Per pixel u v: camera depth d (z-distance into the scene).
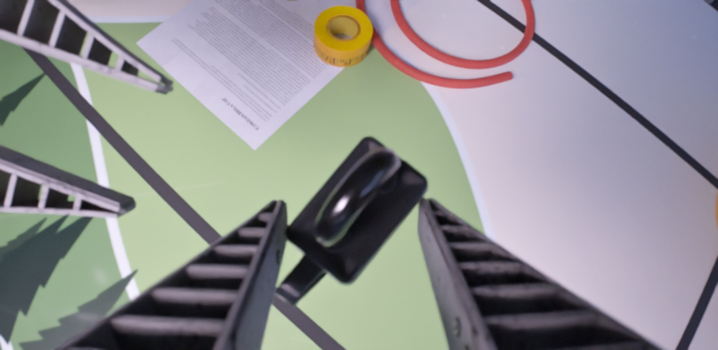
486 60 0.538
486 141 0.510
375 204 0.141
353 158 0.144
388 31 0.556
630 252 0.474
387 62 0.538
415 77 0.525
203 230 0.446
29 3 0.128
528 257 0.463
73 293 0.410
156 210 0.449
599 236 0.478
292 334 0.417
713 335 0.443
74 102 0.486
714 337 0.442
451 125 0.514
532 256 0.464
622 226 0.485
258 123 0.494
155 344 0.089
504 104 0.531
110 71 0.135
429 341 0.424
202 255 0.116
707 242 0.486
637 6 0.620
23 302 0.401
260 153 0.482
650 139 0.532
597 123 0.533
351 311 0.429
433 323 0.431
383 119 0.509
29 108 0.479
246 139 0.486
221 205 0.457
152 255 0.432
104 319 0.086
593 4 0.610
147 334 0.088
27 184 0.142
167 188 0.459
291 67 0.524
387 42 0.549
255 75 0.517
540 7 0.596
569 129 0.526
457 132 0.511
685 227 0.491
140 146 0.473
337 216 0.108
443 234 0.127
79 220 0.438
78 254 0.425
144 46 0.520
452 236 0.133
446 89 0.531
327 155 0.487
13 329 0.390
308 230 0.140
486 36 0.567
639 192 0.503
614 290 0.456
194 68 0.514
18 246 0.421
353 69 0.531
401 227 0.464
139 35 0.526
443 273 0.114
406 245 0.458
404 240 0.460
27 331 0.391
